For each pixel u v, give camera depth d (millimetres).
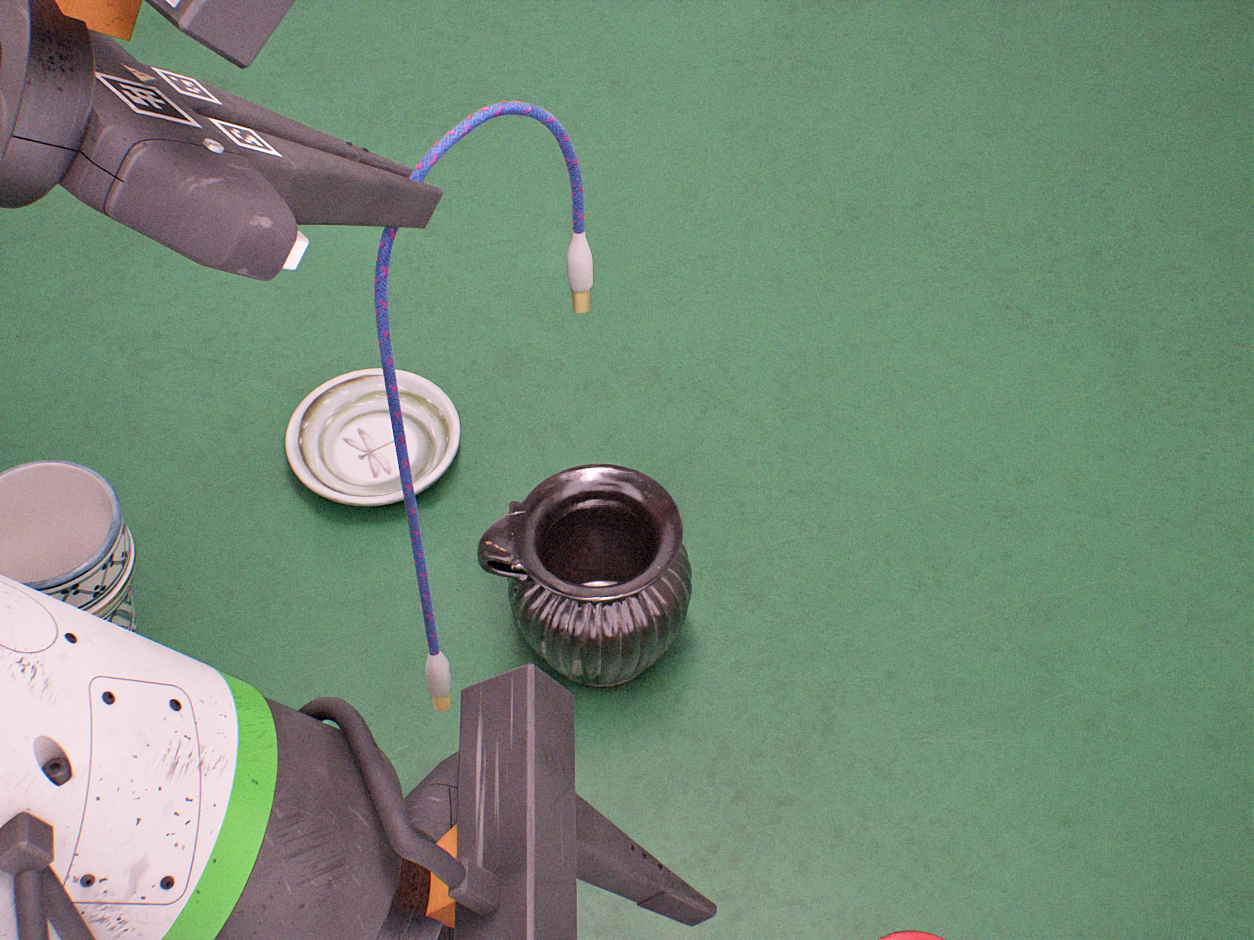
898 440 1148
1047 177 1278
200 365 1188
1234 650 1059
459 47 1361
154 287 1227
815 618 1074
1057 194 1268
